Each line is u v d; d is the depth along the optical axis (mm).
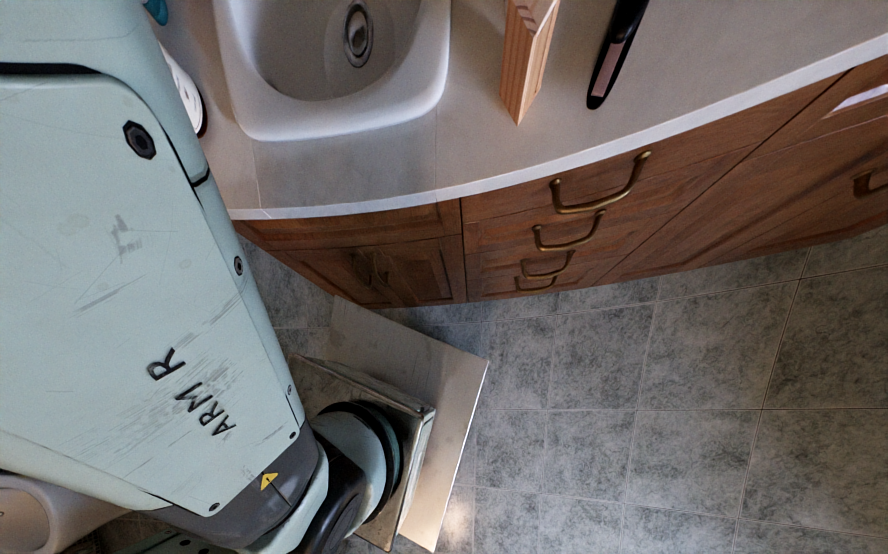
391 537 452
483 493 1420
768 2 398
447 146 483
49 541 1563
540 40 376
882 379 1082
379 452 374
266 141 549
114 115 60
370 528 457
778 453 1152
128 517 2022
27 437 75
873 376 1084
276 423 139
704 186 611
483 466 1399
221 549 350
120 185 64
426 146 490
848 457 1122
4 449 76
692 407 1177
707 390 1161
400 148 500
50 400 74
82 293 68
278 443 149
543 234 700
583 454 1284
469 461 1413
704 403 1169
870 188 732
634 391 1207
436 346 619
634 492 1263
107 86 58
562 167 467
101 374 77
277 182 561
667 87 420
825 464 1134
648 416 1210
